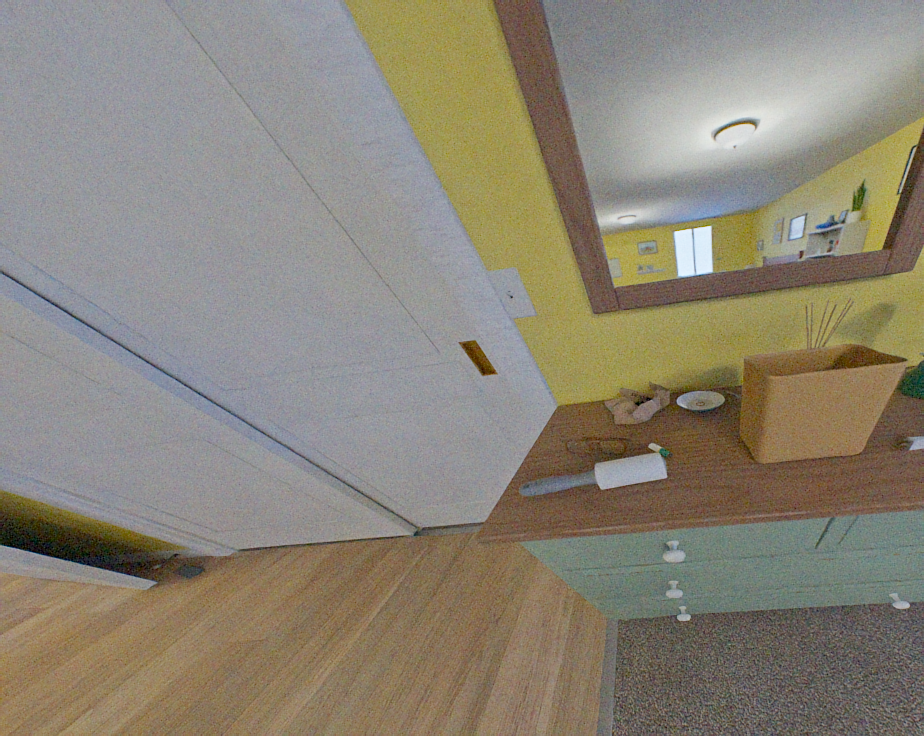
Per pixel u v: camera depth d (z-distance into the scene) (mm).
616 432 561
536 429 808
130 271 554
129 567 1311
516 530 362
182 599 1110
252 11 355
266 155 447
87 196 475
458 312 573
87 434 794
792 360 395
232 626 980
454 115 388
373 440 895
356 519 1156
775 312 589
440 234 469
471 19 335
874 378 312
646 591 589
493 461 981
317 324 635
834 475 378
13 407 726
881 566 519
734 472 409
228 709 764
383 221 506
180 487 978
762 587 595
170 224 504
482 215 465
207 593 1121
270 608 1025
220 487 984
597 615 860
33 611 1151
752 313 589
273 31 366
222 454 867
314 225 510
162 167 453
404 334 656
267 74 390
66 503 981
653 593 606
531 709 686
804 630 759
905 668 666
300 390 754
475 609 925
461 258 494
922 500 324
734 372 689
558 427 615
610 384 705
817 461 407
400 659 821
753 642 749
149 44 372
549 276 531
